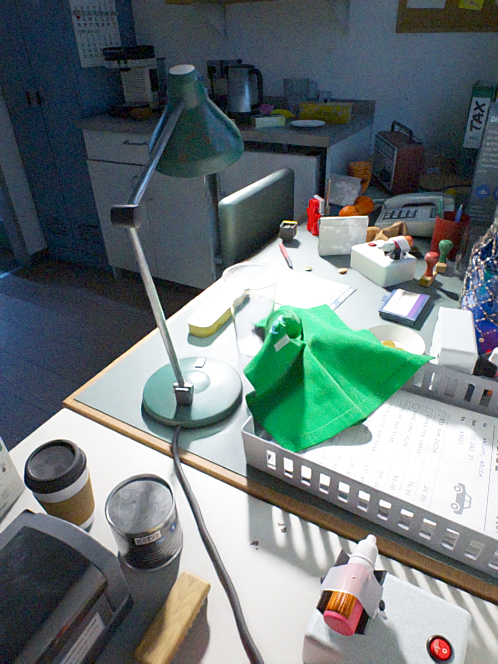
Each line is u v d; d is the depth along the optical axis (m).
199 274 2.286
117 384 0.736
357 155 1.945
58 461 0.471
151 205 2.208
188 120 0.571
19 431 1.662
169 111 0.577
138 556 0.455
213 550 0.486
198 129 0.575
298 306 0.922
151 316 2.318
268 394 0.696
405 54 1.827
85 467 0.478
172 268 2.361
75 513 0.488
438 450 0.580
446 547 0.468
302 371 0.692
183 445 0.623
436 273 0.992
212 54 2.231
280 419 0.634
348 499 0.514
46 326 2.270
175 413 0.650
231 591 0.449
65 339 2.166
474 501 0.515
